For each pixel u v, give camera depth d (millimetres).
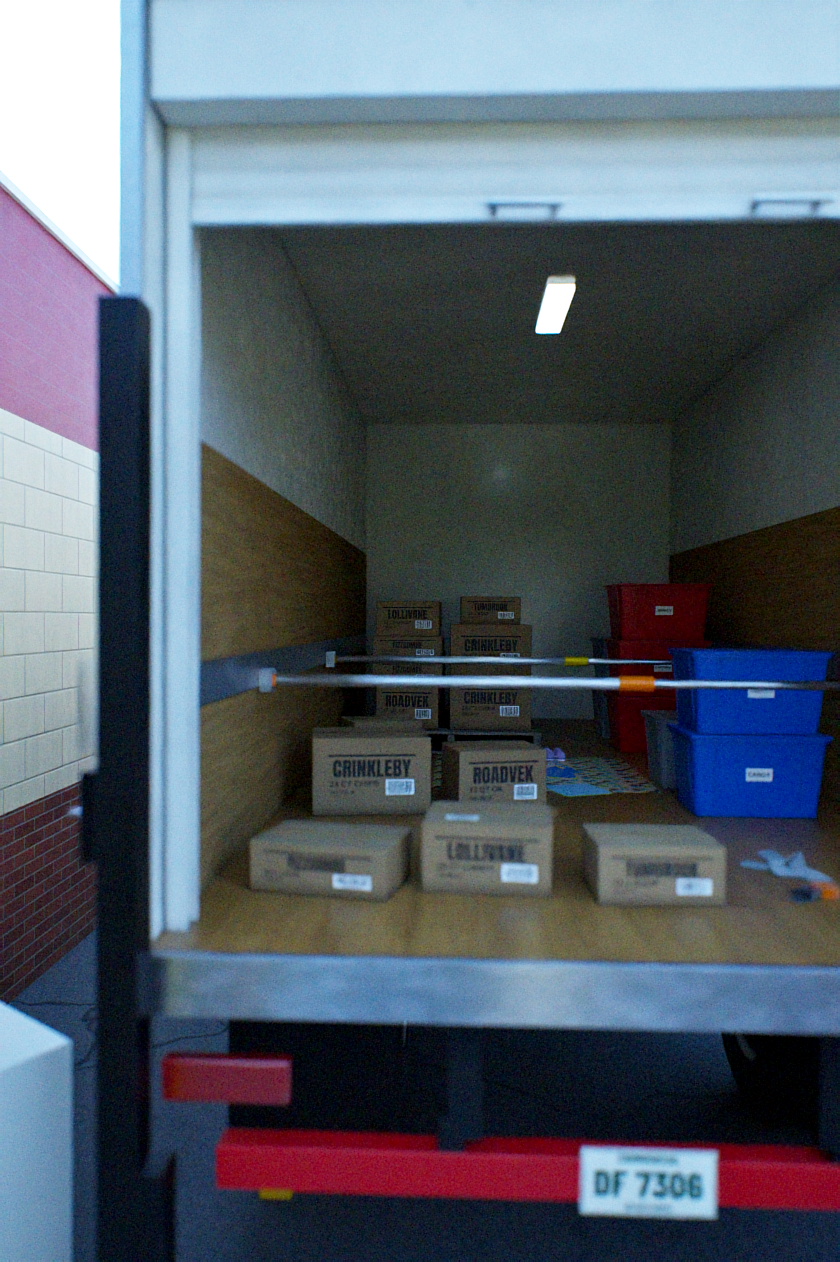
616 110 2057
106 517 1909
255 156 2142
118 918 1924
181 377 2148
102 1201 1937
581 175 2111
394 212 2113
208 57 2017
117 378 1902
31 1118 2136
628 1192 2048
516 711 5086
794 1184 2033
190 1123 3204
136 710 1915
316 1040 2773
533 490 6824
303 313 4074
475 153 2120
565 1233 2646
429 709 5135
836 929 2225
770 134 2094
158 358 2120
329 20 2004
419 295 4121
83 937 5008
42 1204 2162
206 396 2525
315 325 4414
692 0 1970
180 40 2019
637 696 5118
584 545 6816
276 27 2009
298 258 3705
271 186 2142
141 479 1929
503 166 2123
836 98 2003
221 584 2675
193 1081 3492
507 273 3850
